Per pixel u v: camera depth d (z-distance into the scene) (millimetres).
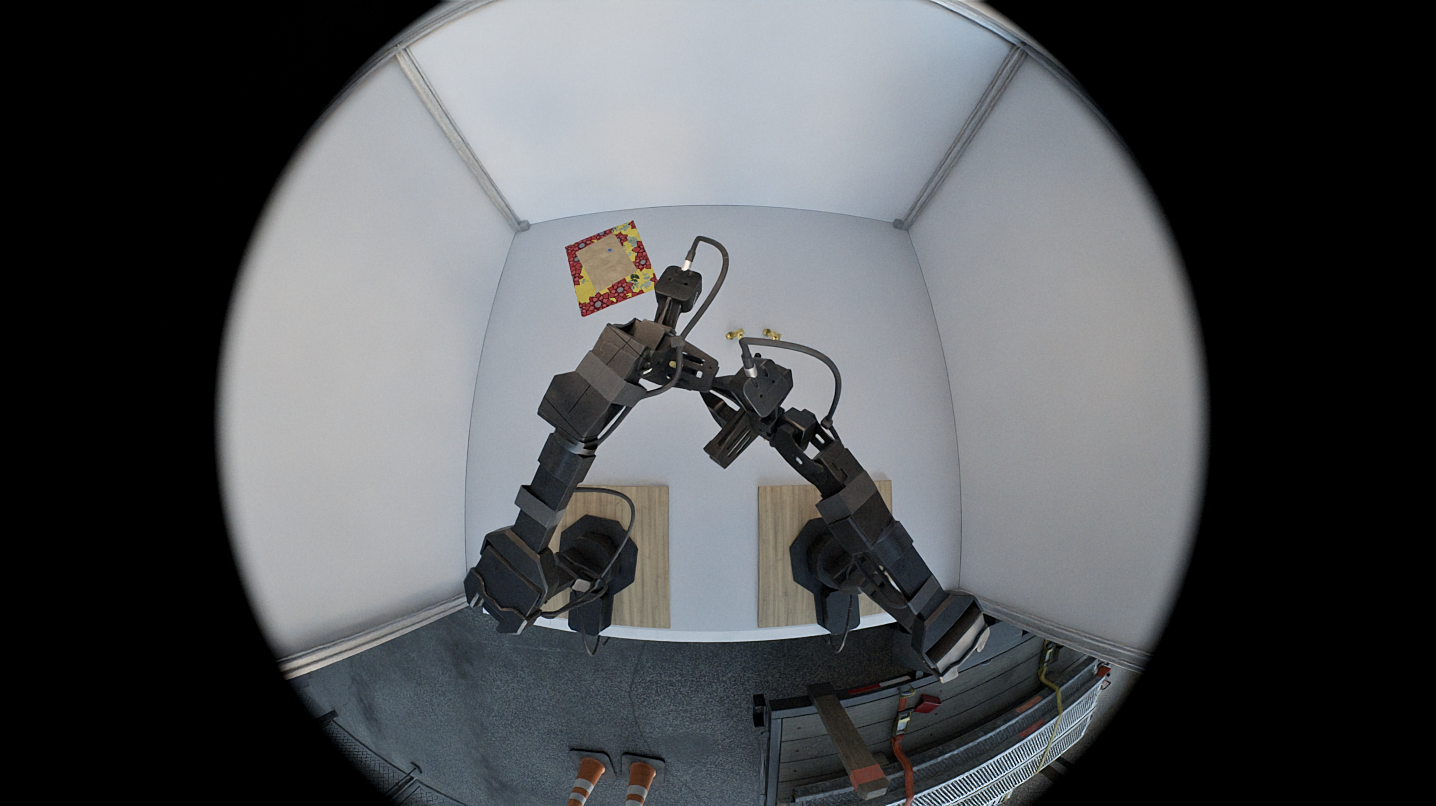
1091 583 297
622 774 1202
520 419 789
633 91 512
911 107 485
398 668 1276
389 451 489
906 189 765
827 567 632
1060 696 685
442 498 653
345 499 361
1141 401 235
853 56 391
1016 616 448
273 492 204
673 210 921
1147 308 201
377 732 1077
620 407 306
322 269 275
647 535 724
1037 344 476
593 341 830
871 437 781
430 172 471
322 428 319
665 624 682
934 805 604
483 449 773
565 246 897
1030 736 618
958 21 217
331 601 276
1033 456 499
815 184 813
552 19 287
